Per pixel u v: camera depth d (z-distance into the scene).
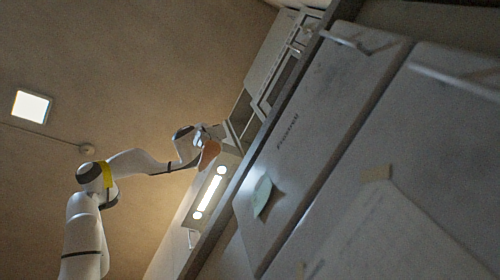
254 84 1.766
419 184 0.363
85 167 1.241
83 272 0.904
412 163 0.380
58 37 1.968
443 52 0.395
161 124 2.381
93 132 2.280
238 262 0.720
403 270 0.344
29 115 2.080
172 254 2.010
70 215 1.126
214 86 2.355
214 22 2.157
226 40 2.230
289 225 0.556
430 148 0.366
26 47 1.950
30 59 1.983
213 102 2.407
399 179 0.389
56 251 2.637
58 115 2.169
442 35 0.467
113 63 2.112
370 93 0.486
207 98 2.382
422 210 0.349
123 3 1.974
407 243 0.351
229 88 2.390
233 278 0.715
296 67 0.726
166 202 2.694
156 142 2.434
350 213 0.438
